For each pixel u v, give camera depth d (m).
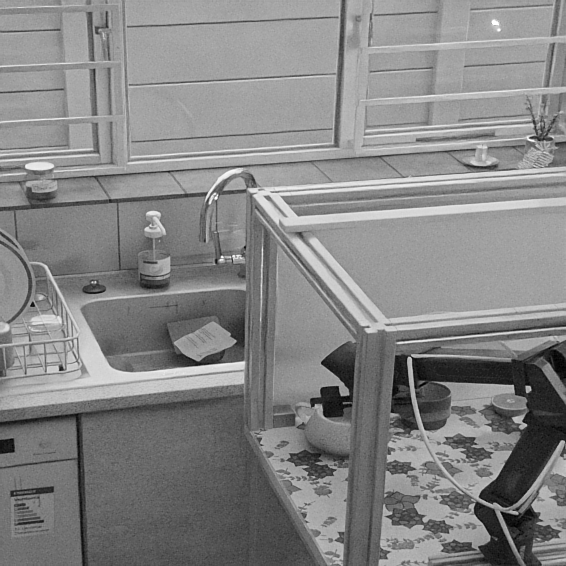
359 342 2.113
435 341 2.111
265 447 2.759
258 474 2.855
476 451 2.760
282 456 2.731
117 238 3.300
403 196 2.630
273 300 2.670
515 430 2.834
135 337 3.273
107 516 2.982
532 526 2.537
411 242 2.721
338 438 2.695
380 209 2.669
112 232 3.289
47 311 3.162
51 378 2.886
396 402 2.501
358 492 2.224
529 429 2.252
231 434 2.955
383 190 2.604
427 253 2.742
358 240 2.692
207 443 2.951
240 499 3.047
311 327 2.768
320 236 2.669
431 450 2.185
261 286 2.649
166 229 3.319
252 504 2.918
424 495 2.619
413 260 2.743
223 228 3.355
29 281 3.006
